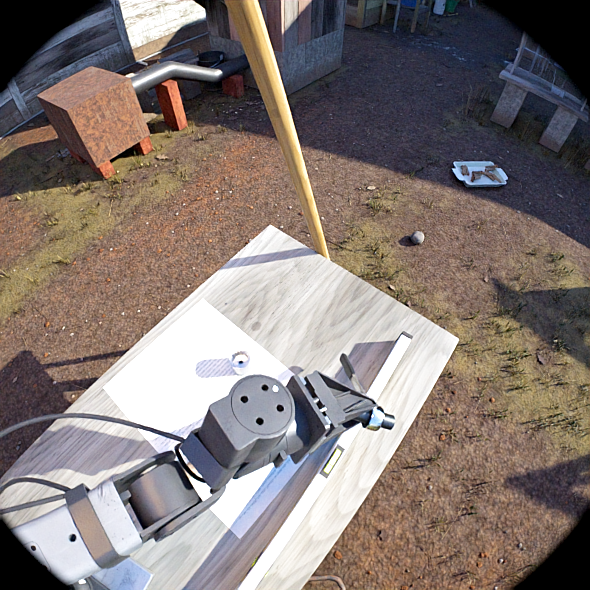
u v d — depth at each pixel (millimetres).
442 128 2511
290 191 2078
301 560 497
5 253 1838
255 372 669
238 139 2395
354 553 1088
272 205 2011
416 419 1341
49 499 221
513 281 1712
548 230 1923
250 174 2170
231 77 2615
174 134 2453
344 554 1087
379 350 695
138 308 1626
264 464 319
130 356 688
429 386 653
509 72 2302
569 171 2284
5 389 1390
